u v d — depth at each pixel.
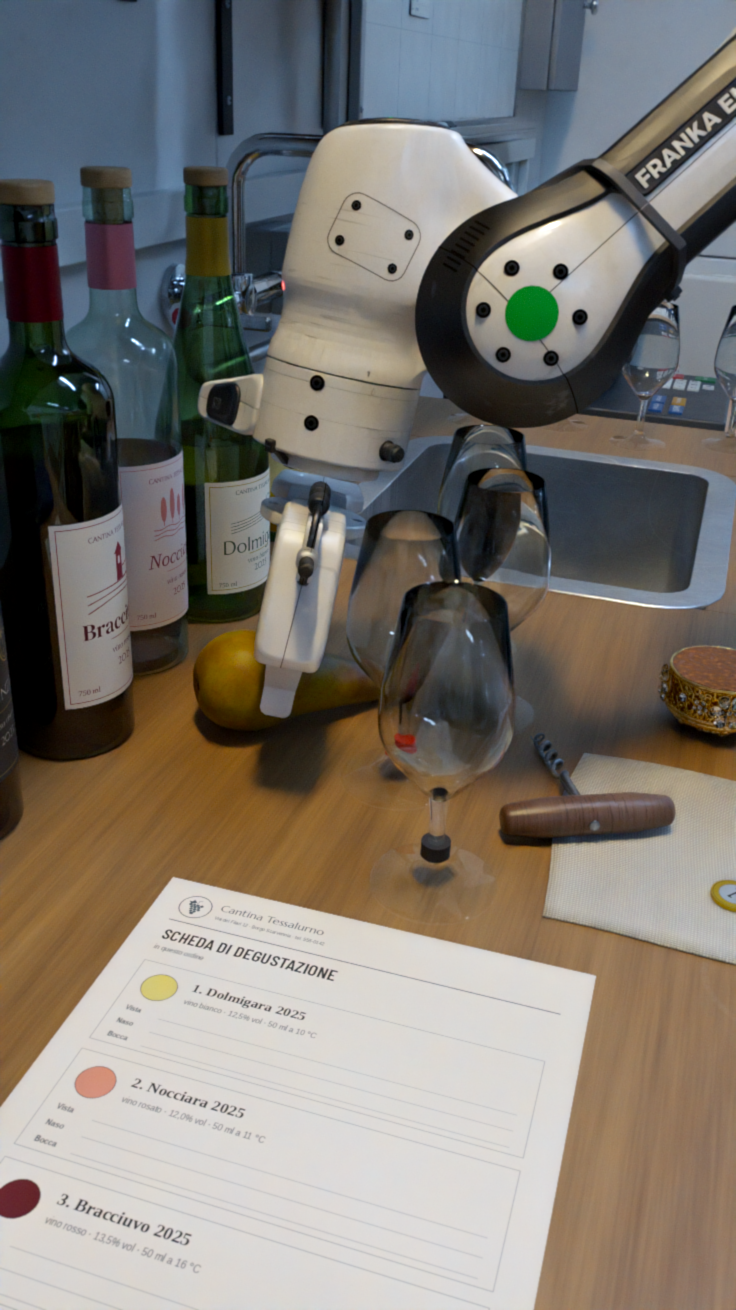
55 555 0.600
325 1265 0.382
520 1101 0.448
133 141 0.928
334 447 0.603
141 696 0.730
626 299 0.498
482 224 0.499
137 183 0.946
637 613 0.875
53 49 0.805
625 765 0.674
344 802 0.631
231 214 0.982
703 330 2.284
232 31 1.059
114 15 0.870
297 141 0.939
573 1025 0.485
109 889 0.557
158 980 0.500
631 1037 0.482
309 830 0.607
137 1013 0.482
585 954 0.527
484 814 0.626
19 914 0.538
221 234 0.737
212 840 0.595
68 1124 0.430
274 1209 0.401
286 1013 0.486
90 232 0.650
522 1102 0.447
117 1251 0.384
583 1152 0.428
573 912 0.552
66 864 0.573
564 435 1.317
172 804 0.623
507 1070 0.462
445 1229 0.396
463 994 0.500
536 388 0.507
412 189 0.568
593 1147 0.430
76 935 0.526
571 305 0.492
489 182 0.587
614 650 0.815
